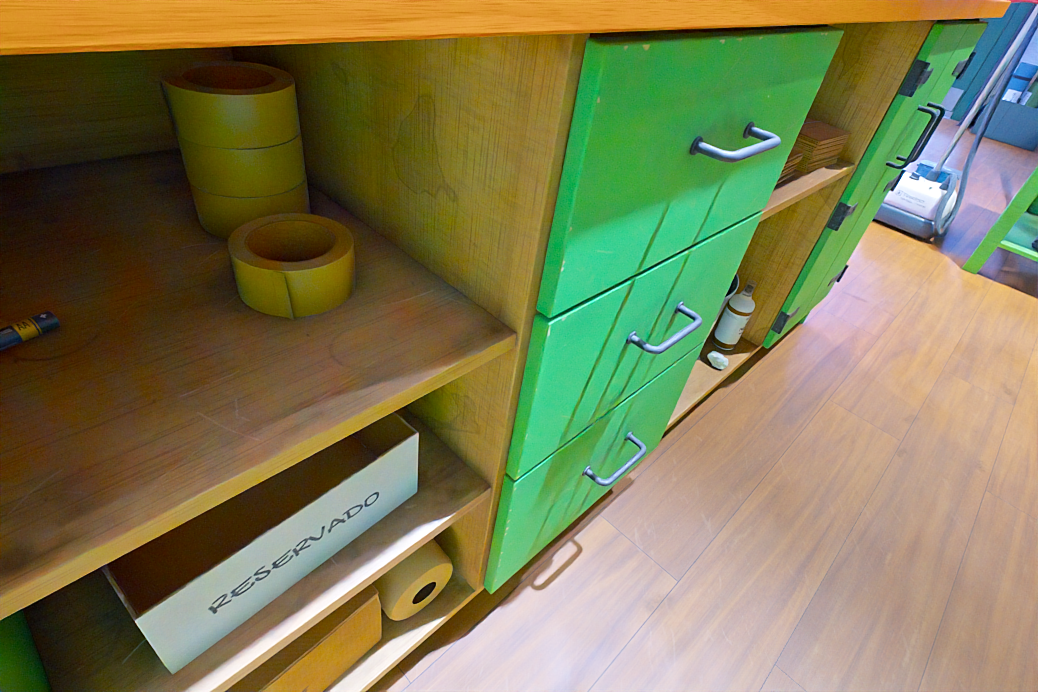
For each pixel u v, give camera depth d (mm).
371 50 503
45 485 331
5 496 323
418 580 726
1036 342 1869
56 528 312
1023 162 3792
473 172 470
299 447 382
